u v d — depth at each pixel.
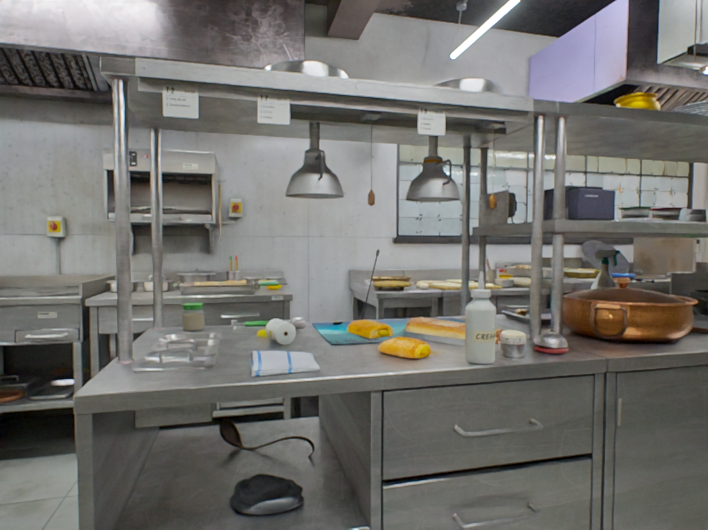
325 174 1.278
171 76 1.022
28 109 2.870
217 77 1.046
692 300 1.328
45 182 2.911
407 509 1.017
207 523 1.018
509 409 1.072
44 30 2.141
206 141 3.142
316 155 1.304
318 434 1.499
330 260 3.396
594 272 2.877
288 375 0.968
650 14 2.828
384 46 3.428
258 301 2.562
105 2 2.199
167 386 0.889
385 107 1.171
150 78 1.019
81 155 2.955
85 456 0.848
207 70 1.040
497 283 3.024
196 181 3.017
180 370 1.003
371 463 0.991
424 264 3.586
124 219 1.049
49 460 2.355
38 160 2.896
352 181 3.412
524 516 1.043
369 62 3.404
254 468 1.270
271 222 3.276
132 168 2.634
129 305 1.064
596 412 1.133
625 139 1.617
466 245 1.751
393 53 3.447
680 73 2.905
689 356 1.195
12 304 2.262
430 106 1.192
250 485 1.098
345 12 2.977
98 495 0.884
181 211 3.054
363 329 1.365
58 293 2.512
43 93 2.785
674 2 2.578
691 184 4.213
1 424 2.826
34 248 2.912
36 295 2.408
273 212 3.276
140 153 2.641
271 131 1.520
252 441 1.444
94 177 2.979
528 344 1.285
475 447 1.053
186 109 1.051
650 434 1.181
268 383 0.923
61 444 2.545
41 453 2.434
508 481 1.079
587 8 3.331
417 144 1.707
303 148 3.310
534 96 3.669
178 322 2.475
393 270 3.492
